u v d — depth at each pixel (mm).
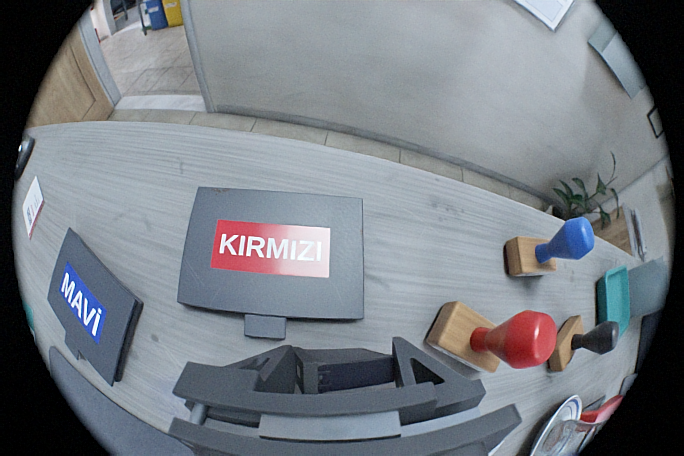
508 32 614
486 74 848
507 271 177
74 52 484
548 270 162
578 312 177
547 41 554
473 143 1281
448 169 1464
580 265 202
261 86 1137
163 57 1510
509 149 1236
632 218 818
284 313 126
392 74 987
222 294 123
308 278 136
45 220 108
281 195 152
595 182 1176
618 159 867
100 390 79
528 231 199
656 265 571
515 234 194
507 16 549
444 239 178
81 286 97
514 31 596
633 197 934
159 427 86
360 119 1296
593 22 301
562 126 921
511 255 172
